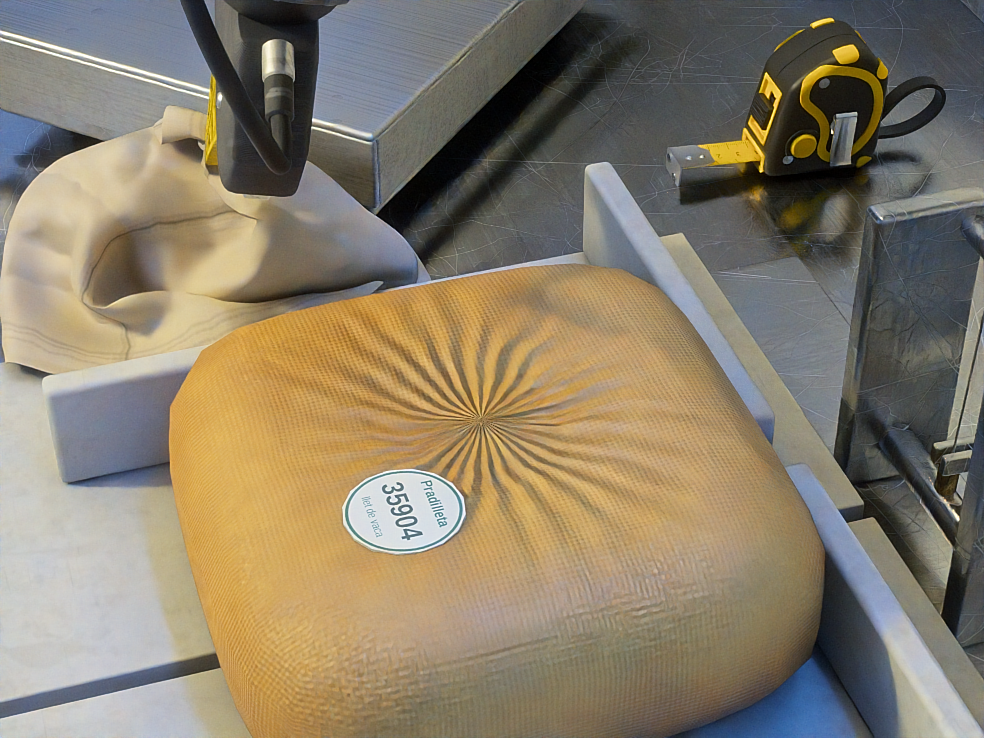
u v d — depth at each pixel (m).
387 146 0.896
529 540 0.594
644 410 0.640
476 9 0.970
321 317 0.681
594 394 0.650
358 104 0.901
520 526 0.599
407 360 0.663
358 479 0.616
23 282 0.807
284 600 0.581
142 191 0.798
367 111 0.897
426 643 0.571
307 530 0.597
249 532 0.605
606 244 0.809
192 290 0.801
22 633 0.674
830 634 0.653
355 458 0.625
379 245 0.834
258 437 0.633
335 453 0.626
